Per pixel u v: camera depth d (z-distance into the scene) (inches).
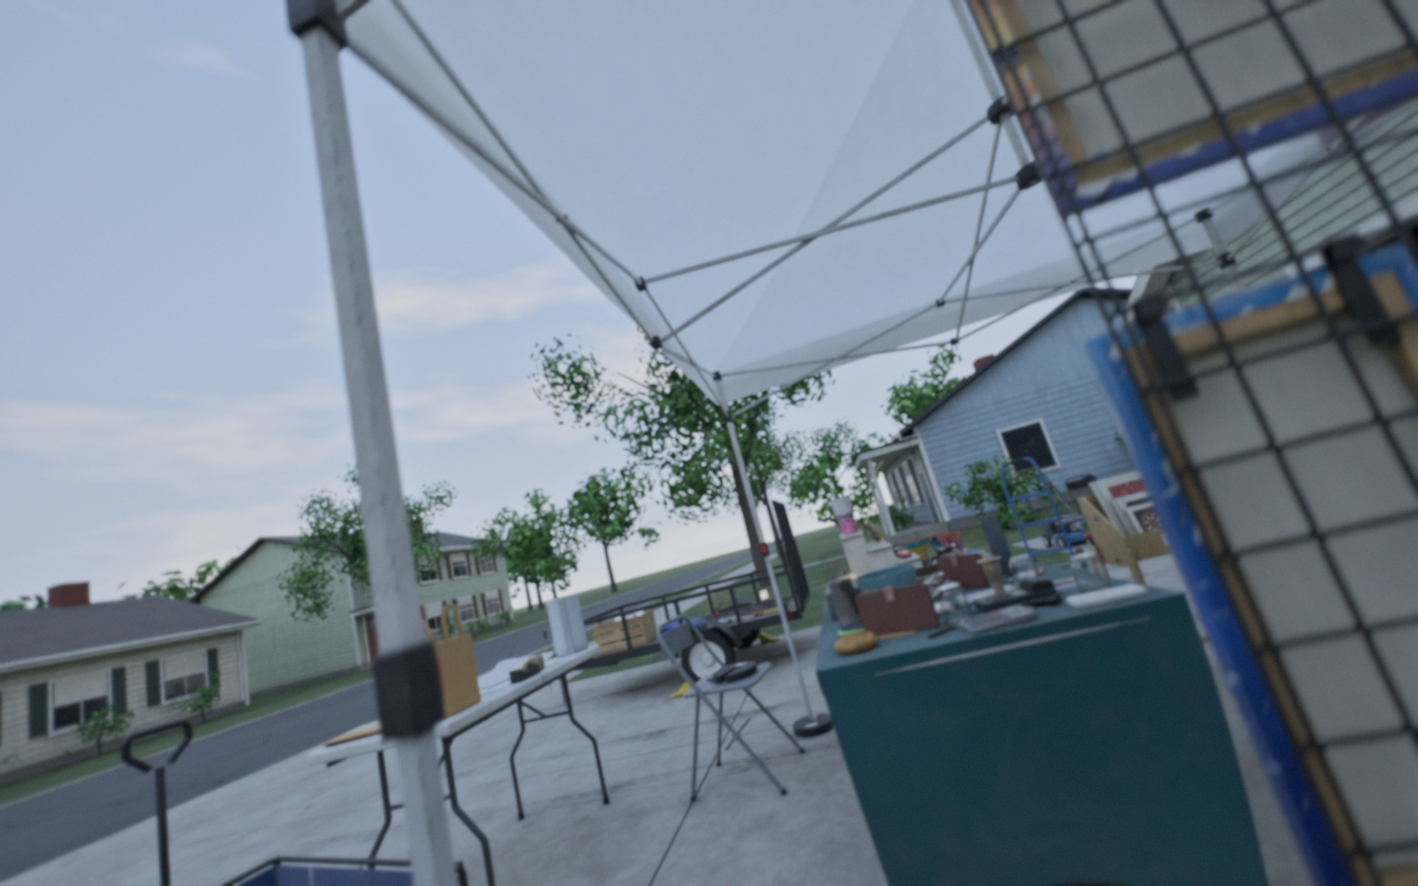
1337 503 18.27
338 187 24.52
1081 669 44.24
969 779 46.27
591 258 60.99
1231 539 18.83
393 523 21.72
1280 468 17.80
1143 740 43.51
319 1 26.39
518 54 45.70
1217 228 113.04
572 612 114.12
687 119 61.74
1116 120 20.37
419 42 41.15
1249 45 20.86
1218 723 42.23
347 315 23.35
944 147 73.44
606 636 196.08
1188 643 42.71
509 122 50.42
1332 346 18.89
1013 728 45.39
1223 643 17.95
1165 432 19.16
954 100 90.41
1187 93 21.15
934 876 47.28
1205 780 42.72
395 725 19.83
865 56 80.13
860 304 120.14
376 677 20.29
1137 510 99.77
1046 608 49.15
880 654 48.49
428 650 21.23
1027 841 46.18
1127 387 19.61
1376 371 18.50
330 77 26.06
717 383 132.62
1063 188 20.54
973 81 88.77
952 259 112.89
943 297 118.29
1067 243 115.23
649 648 187.77
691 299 95.78
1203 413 19.52
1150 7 21.91
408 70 38.52
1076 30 21.17
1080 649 44.32
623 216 68.66
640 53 52.14
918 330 125.53
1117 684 43.72
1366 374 18.55
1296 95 19.68
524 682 90.20
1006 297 121.90
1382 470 18.10
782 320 122.08
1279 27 19.56
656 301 91.31
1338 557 18.07
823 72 74.00
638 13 49.14
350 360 22.97
